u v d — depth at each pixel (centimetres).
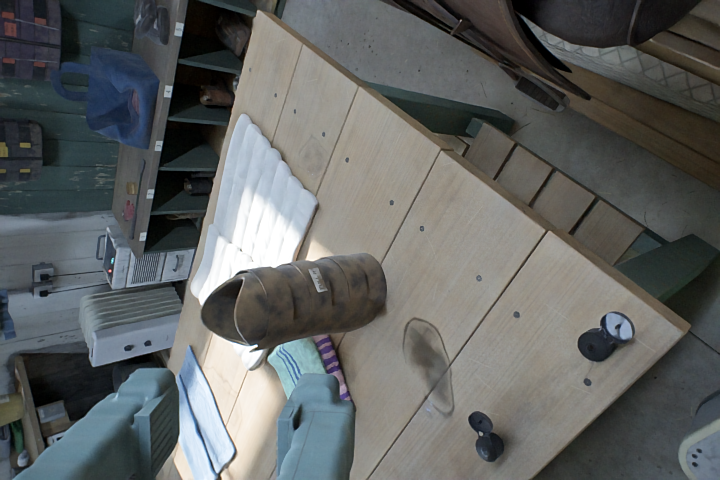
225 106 229.9
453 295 52.1
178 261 268.6
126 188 219.9
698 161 85.0
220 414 99.4
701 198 99.8
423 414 57.1
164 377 25.6
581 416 42.9
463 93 140.0
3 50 169.6
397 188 56.8
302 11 191.8
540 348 45.2
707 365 101.8
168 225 258.4
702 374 102.6
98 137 223.1
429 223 53.6
